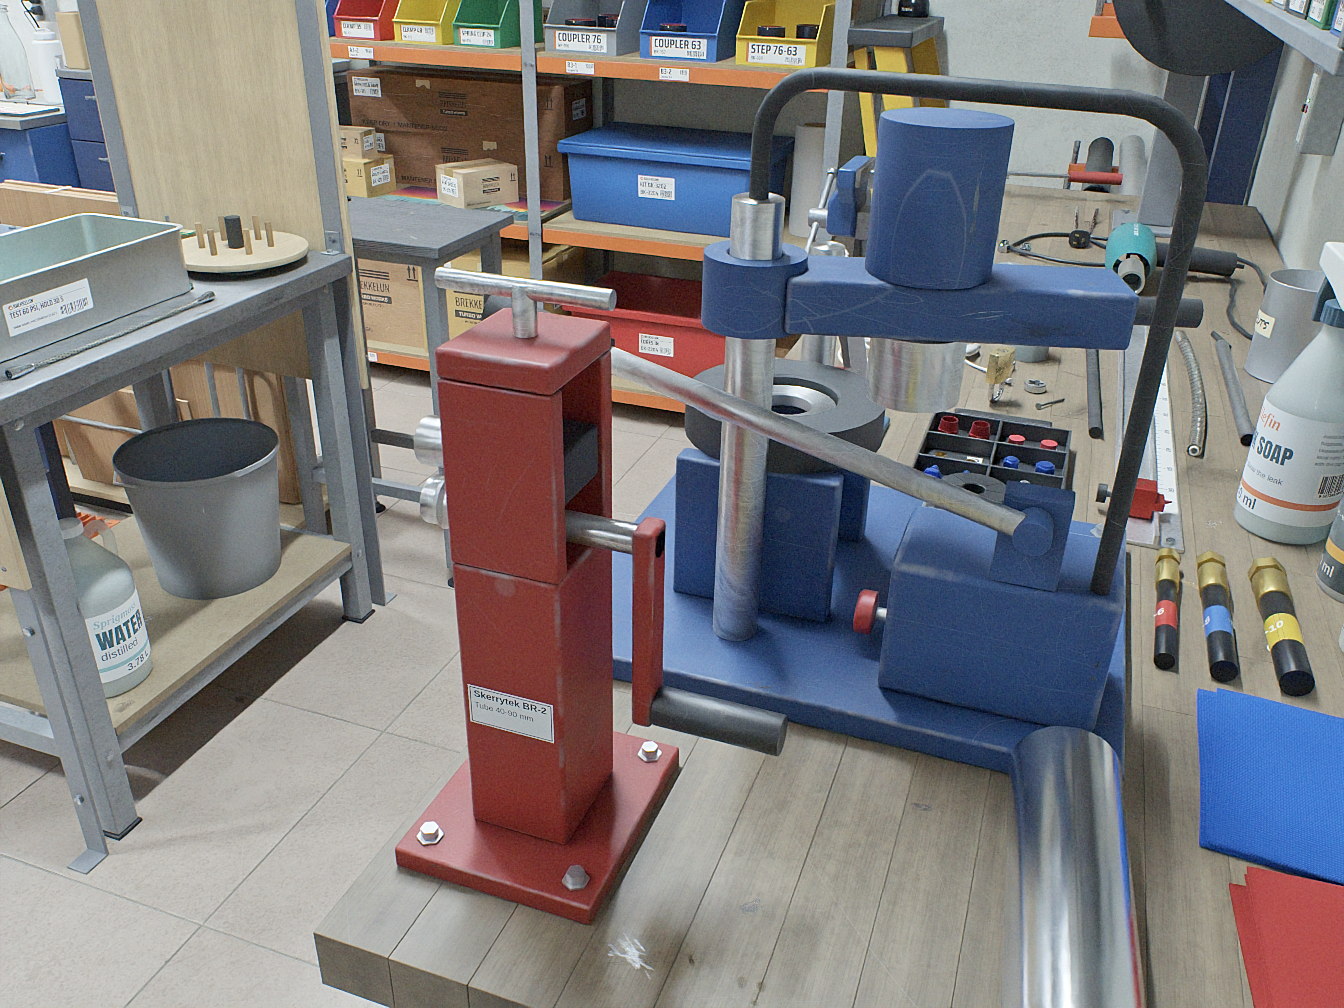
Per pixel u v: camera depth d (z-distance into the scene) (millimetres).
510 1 3054
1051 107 572
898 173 626
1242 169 2378
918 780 699
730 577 771
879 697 741
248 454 2255
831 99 2805
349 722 2134
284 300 1953
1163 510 1000
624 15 2960
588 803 645
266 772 2001
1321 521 969
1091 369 1329
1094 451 1150
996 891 620
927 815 671
